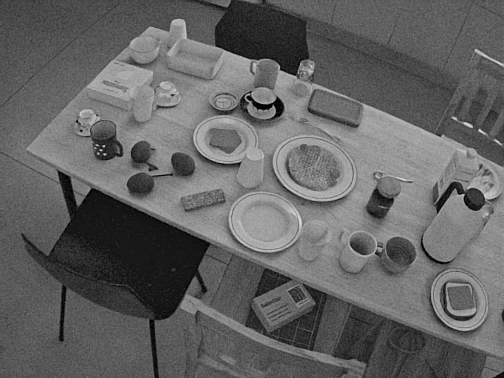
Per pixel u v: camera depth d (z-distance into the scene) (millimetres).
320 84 2930
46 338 1775
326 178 1478
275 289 1493
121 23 3103
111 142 1378
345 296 1252
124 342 1824
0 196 2154
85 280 1137
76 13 3143
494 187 1547
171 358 1812
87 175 1387
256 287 1554
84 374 1712
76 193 2228
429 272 1324
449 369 1428
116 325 1864
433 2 2663
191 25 3160
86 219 1611
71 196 1638
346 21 3039
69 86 2670
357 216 1417
